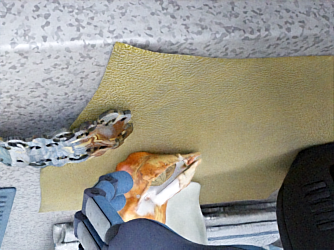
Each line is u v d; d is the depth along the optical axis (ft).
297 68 0.851
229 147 1.161
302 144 1.197
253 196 1.576
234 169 1.313
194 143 1.115
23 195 1.320
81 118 0.934
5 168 1.130
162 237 0.677
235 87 0.890
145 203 1.095
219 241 1.900
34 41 0.718
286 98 0.956
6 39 0.717
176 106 0.935
